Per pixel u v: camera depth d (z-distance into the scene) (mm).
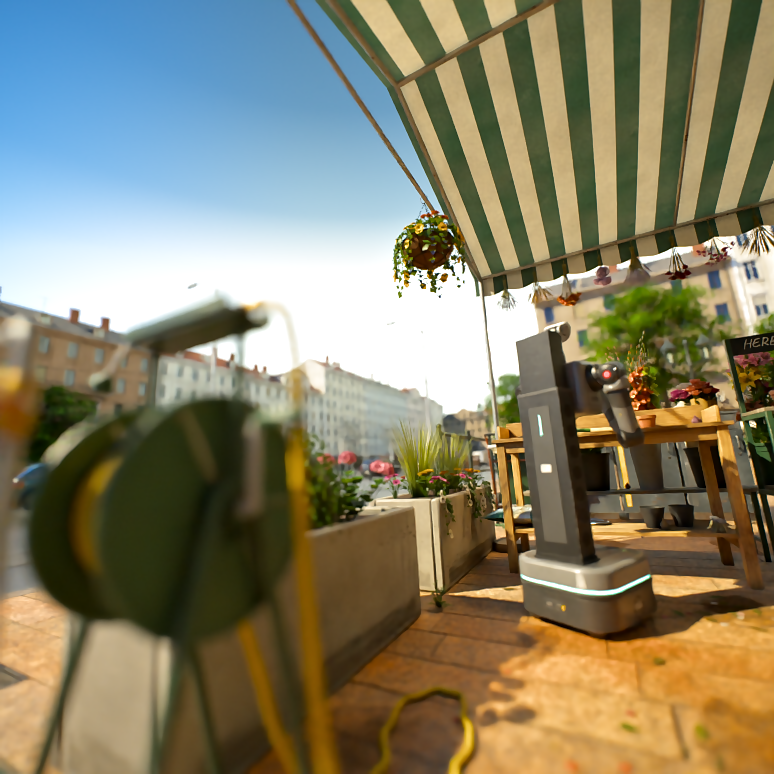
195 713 771
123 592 432
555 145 2303
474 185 2598
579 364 1707
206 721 690
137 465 466
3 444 425
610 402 1675
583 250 2974
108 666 834
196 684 688
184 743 743
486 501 2926
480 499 2791
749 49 1823
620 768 804
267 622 964
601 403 1740
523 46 1912
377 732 966
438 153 2438
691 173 2390
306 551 523
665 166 2368
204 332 639
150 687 759
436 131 2320
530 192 2590
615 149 2295
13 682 1298
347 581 1276
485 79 2053
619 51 1887
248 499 542
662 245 2761
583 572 1430
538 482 1671
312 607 515
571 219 2752
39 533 510
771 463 2258
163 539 480
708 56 1871
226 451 583
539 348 1735
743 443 3476
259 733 894
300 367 557
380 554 1482
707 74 1936
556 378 1667
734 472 1877
